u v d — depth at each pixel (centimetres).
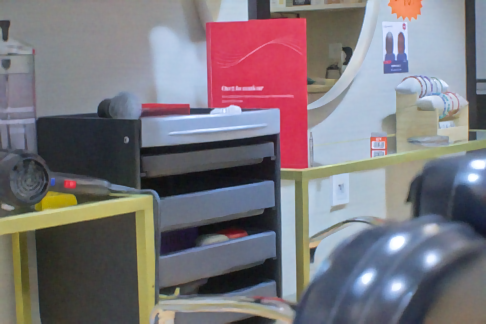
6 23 164.5
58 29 187.4
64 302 177.4
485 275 52.1
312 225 258.3
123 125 162.9
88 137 169.0
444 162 58.7
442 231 51.5
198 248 173.4
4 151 147.4
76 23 191.0
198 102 220.6
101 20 196.2
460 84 324.2
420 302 47.6
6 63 165.1
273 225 191.4
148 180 200.5
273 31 202.5
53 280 178.9
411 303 47.5
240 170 195.7
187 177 202.2
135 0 203.5
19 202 144.3
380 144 235.3
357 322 47.4
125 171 163.6
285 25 201.4
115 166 165.1
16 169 147.1
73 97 191.3
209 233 199.5
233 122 175.3
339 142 259.2
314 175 193.9
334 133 264.8
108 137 165.6
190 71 218.0
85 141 169.6
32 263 184.7
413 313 47.4
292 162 203.7
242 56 205.7
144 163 163.5
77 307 175.1
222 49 207.3
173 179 204.7
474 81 329.5
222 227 197.2
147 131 162.3
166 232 170.1
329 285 49.3
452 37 318.4
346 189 269.1
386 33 284.4
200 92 221.0
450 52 317.5
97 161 168.0
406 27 293.6
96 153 168.0
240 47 205.7
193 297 119.9
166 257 166.9
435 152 234.2
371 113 279.5
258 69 204.6
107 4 197.3
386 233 51.0
